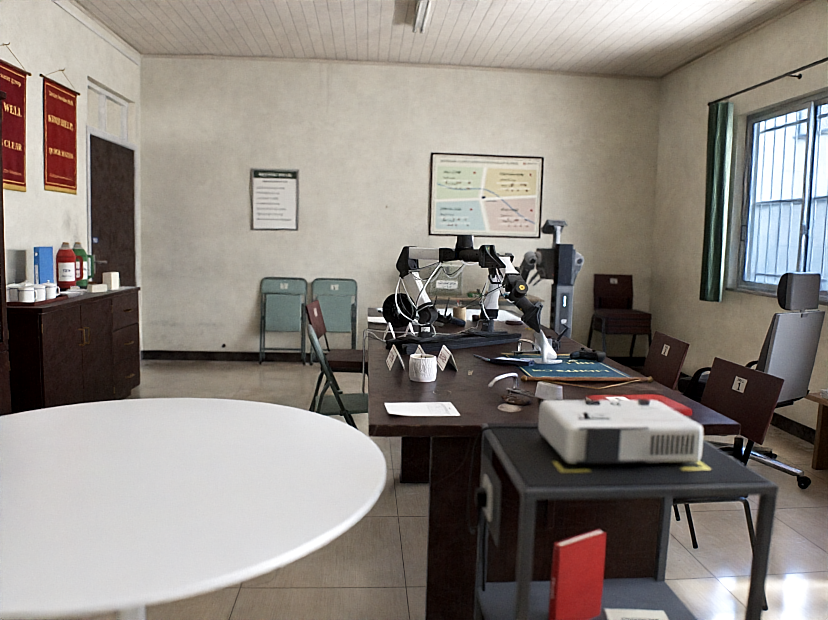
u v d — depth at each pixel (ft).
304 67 19.958
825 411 11.570
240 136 20.038
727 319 16.784
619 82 20.751
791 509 9.877
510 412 6.267
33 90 13.240
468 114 20.500
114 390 14.326
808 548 8.546
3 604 2.773
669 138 20.249
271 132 20.097
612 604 5.133
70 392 12.134
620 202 21.182
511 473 4.201
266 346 20.809
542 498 3.879
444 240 20.877
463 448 6.068
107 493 4.077
